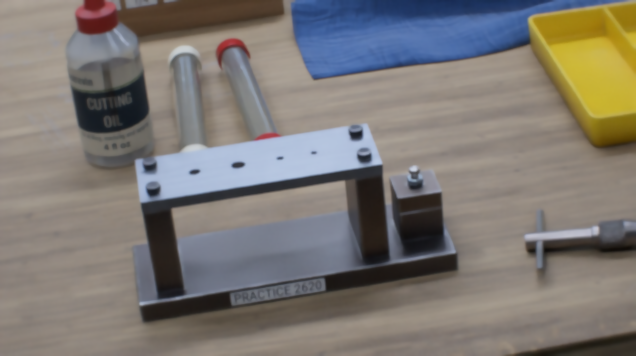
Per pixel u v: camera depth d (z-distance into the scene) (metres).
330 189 0.965
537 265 0.858
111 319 0.870
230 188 0.842
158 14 1.167
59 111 1.084
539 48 1.070
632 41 1.090
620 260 0.873
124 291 0.892
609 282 0.856
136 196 0.979
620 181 0.942
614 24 1.076
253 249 0.894
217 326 0.856
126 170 1.007
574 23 1.098
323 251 0.886
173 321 0.863
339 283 0.872
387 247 0.874
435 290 0.866
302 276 0.867
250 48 1.139
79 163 1.021
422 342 0.827
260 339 0.842
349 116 1.040
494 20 1.117
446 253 0.873
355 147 0.866
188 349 0.841
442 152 0.990
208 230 0.938
